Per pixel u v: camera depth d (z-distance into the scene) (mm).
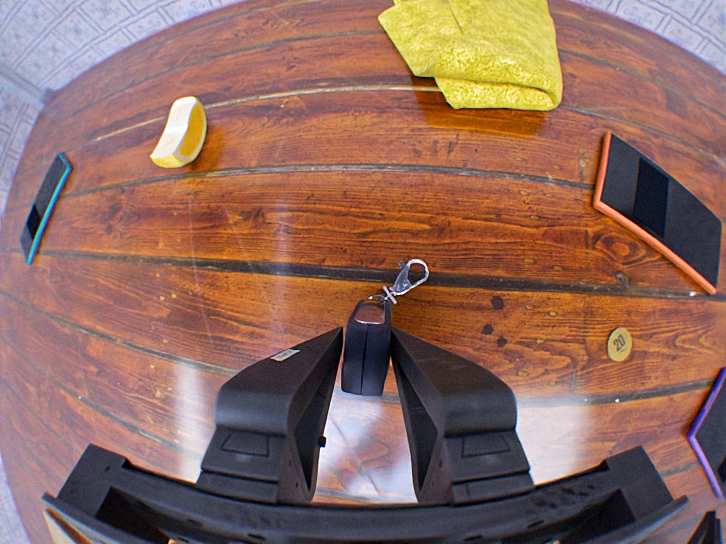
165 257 220
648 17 171
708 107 165
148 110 256
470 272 184
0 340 267
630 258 168
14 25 146
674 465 131
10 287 273
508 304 178
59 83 327
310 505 53
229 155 225
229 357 199
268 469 57
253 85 235
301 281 199
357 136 210
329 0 244
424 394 82
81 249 243
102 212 244
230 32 258
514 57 161
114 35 272
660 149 172
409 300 187
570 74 194
